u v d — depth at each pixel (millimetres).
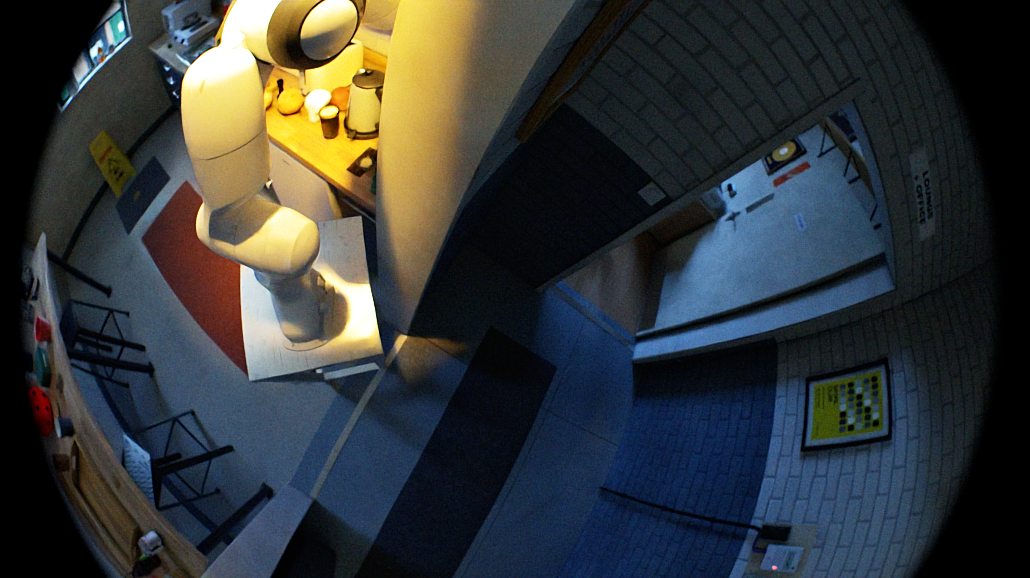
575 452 1805
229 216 261
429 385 1563
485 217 1640
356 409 1349
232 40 104
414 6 178
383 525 1182
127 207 697
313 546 909
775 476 814
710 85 577
